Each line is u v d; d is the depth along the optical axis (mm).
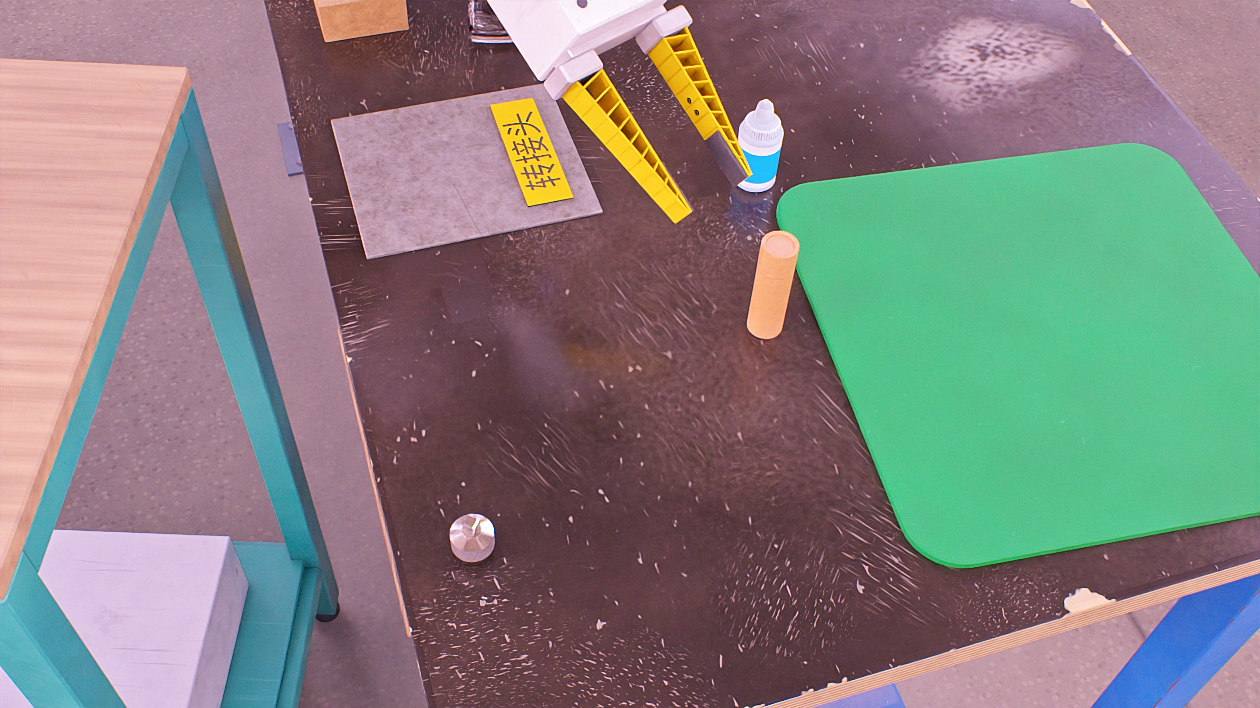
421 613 622
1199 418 714
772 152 792
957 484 679
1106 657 1502
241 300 1036
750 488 676
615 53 900
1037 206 815
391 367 716
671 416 704
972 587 645
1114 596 646
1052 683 1478
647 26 723
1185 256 793
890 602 638
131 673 1172
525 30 704
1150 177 838
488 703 595
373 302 746
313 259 1839
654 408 707
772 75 893
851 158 843
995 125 870
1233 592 840
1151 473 689
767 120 780
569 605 629
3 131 832
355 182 803
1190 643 898
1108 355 740
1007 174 833
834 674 612
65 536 1257
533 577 637
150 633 1197
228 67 2097
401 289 753
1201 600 875
